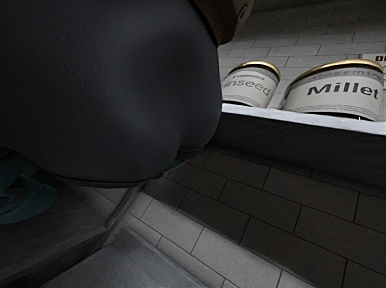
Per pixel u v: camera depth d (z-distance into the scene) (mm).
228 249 307
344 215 281
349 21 537
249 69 263
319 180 321
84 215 392
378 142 149
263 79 252
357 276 240
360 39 481
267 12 737
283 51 560
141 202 418
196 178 406
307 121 164
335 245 265
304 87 234
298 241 282
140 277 296
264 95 249
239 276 281
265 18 714
